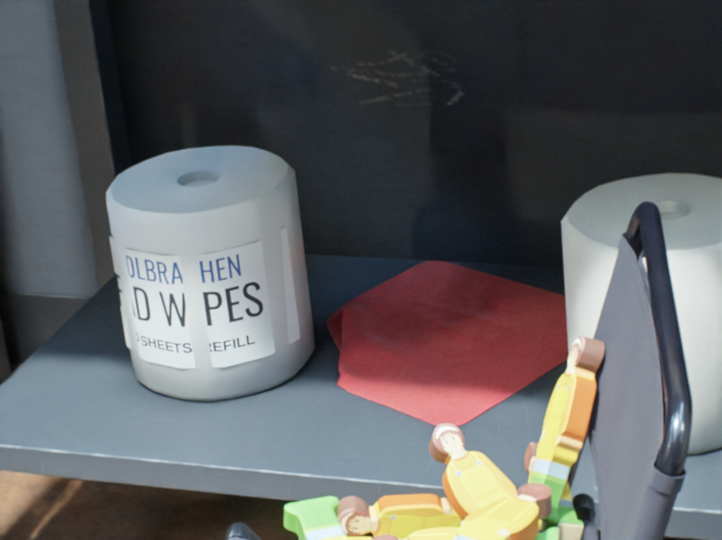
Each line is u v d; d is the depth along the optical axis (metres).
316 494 1.805
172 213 1.870
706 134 2.071
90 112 2.221
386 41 2.149
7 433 1.929
